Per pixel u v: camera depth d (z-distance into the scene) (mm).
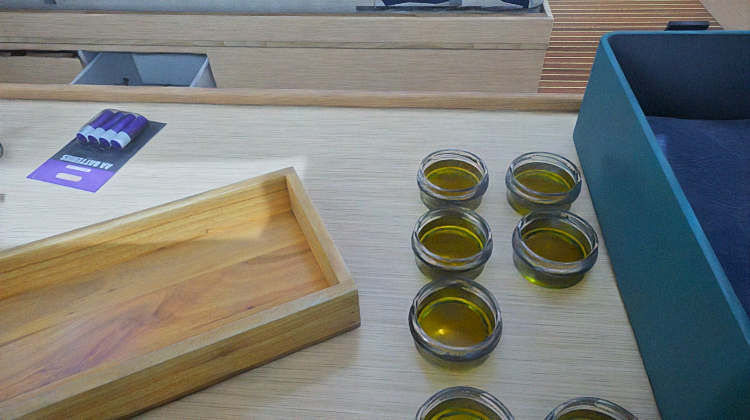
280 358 385
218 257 443
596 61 489
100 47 1743
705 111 537
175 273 432
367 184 521
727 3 2458
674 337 325
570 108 597
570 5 2734
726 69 504
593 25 2560
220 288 419
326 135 584
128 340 387
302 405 358
